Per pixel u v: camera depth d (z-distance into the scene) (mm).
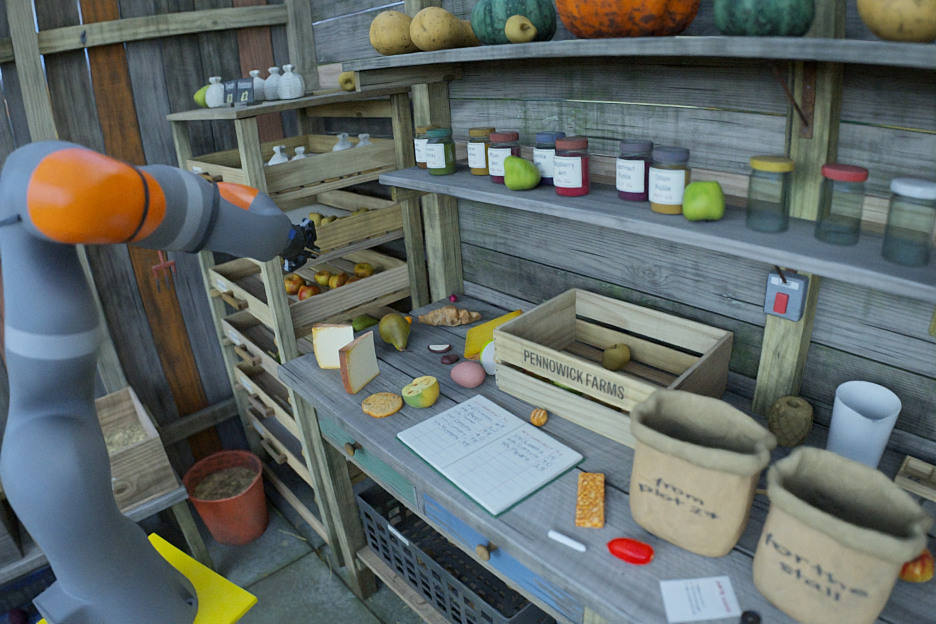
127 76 1674
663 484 779
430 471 1021
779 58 691
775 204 993
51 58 1497
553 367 1106
